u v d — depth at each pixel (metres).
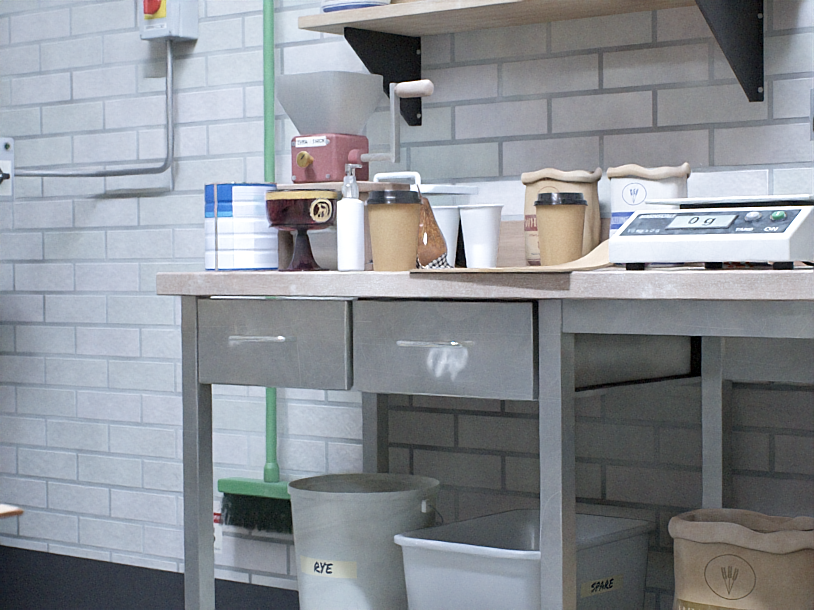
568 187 3.001
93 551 4.015
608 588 2.812
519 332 2.541
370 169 3.451
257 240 2.922
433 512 3.051
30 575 4.163
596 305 2.466
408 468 3.412
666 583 3.049
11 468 4.197
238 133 3.680
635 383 2.769
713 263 2.658
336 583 2.978
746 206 2.461
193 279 2.919
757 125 2.911
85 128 3.989
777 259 2.301
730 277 2.279
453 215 3.013
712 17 2.778
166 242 3.830
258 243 2.923
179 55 3.786
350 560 2.967
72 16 4.007
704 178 2.977
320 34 3.524
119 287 3.932
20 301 4.157
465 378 2.606
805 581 2.491
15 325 4.171
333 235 2.972
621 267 2.951
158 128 3.835
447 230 3.011
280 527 3.524
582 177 2.992
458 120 3.309
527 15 3.077
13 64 4.147
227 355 2.923
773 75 2.890
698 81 2.979
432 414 3.370
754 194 2.918
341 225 2.804
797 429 2.881
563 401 2.509
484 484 3.295
